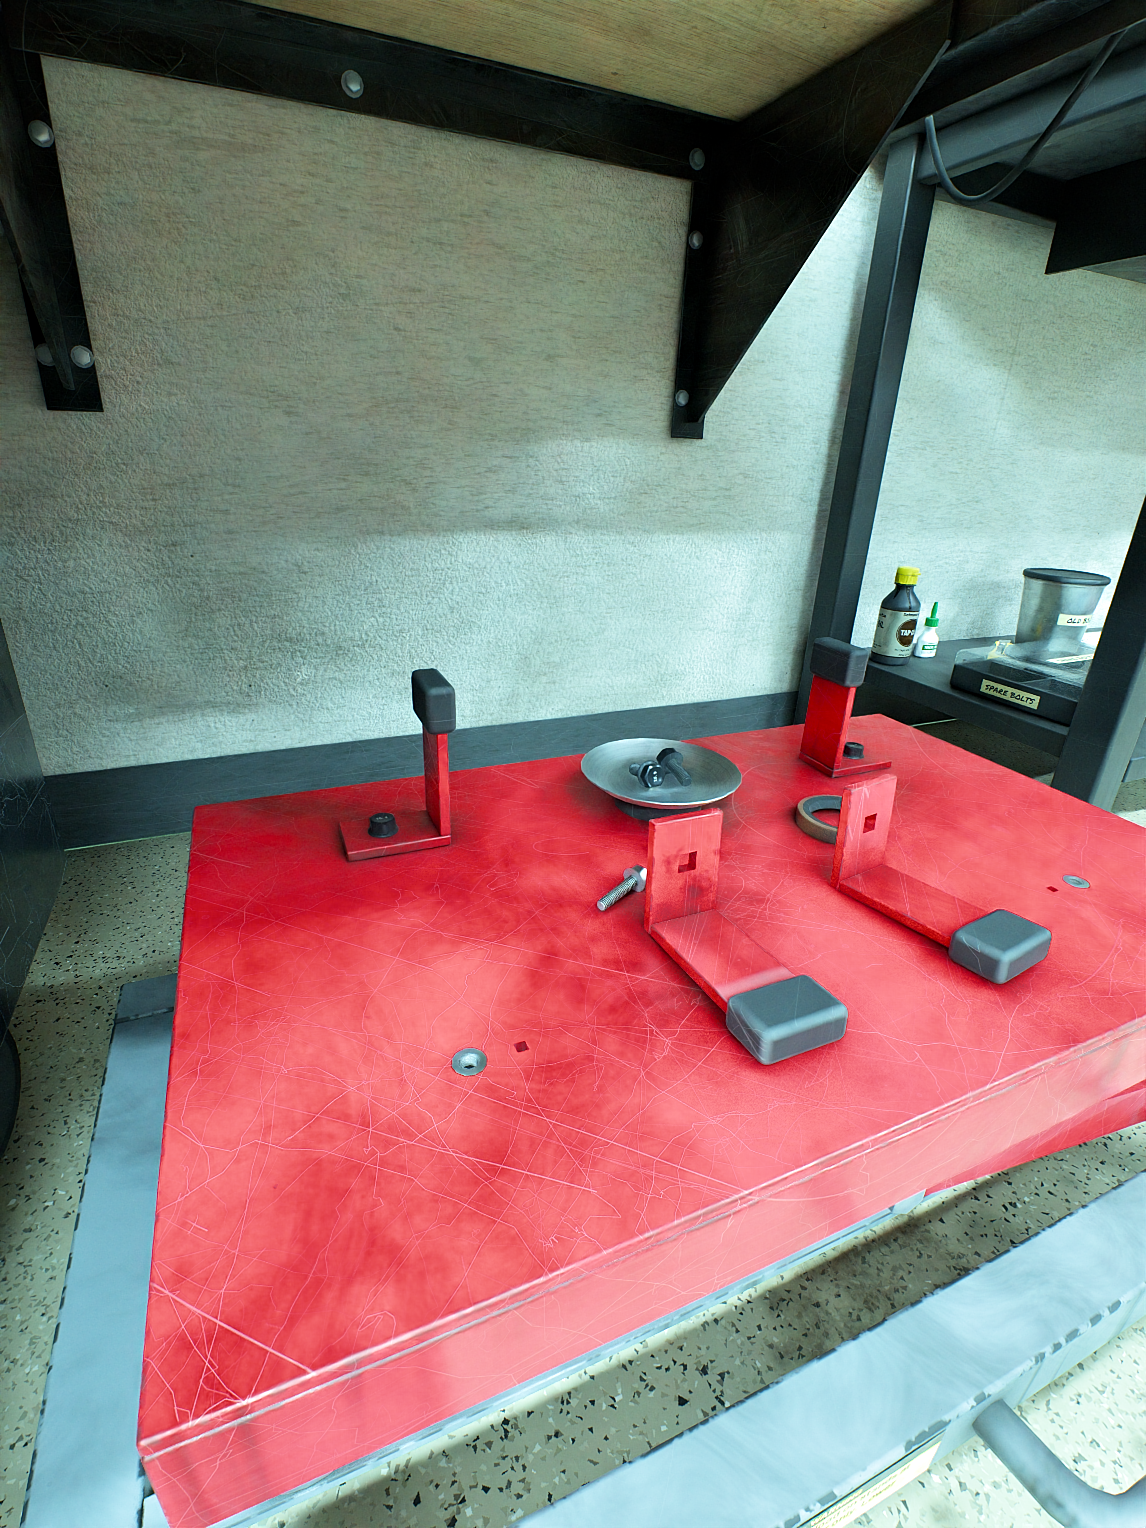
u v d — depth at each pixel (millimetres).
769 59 682
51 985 659
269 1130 228
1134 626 729
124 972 679
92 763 854
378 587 909
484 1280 189
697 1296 226
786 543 1129
